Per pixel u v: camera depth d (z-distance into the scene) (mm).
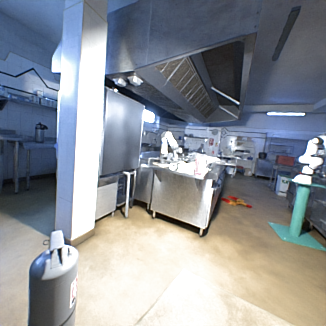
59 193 1630
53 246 601
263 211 3124
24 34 2996
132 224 2127
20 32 2941
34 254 1445
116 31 1683
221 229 2258
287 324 949
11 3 2471
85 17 1359
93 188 1719
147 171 2509
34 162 3455
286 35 2436
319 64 3158
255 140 7561
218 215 2709
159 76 1910
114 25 1693
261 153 7002
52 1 2341
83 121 1489
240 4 1123
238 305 1031
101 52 1556
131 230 1987
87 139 1558
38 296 632
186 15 1313
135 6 1553
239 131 7872
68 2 1433
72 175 1508
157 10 1440
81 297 1117
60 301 670
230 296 1088
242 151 7456
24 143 2672
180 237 1957
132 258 1530
